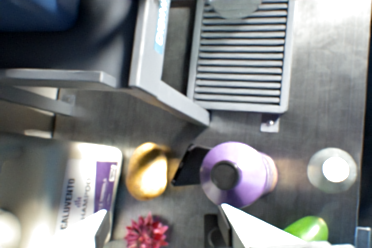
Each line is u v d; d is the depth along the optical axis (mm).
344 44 624
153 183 630
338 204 596
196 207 666
